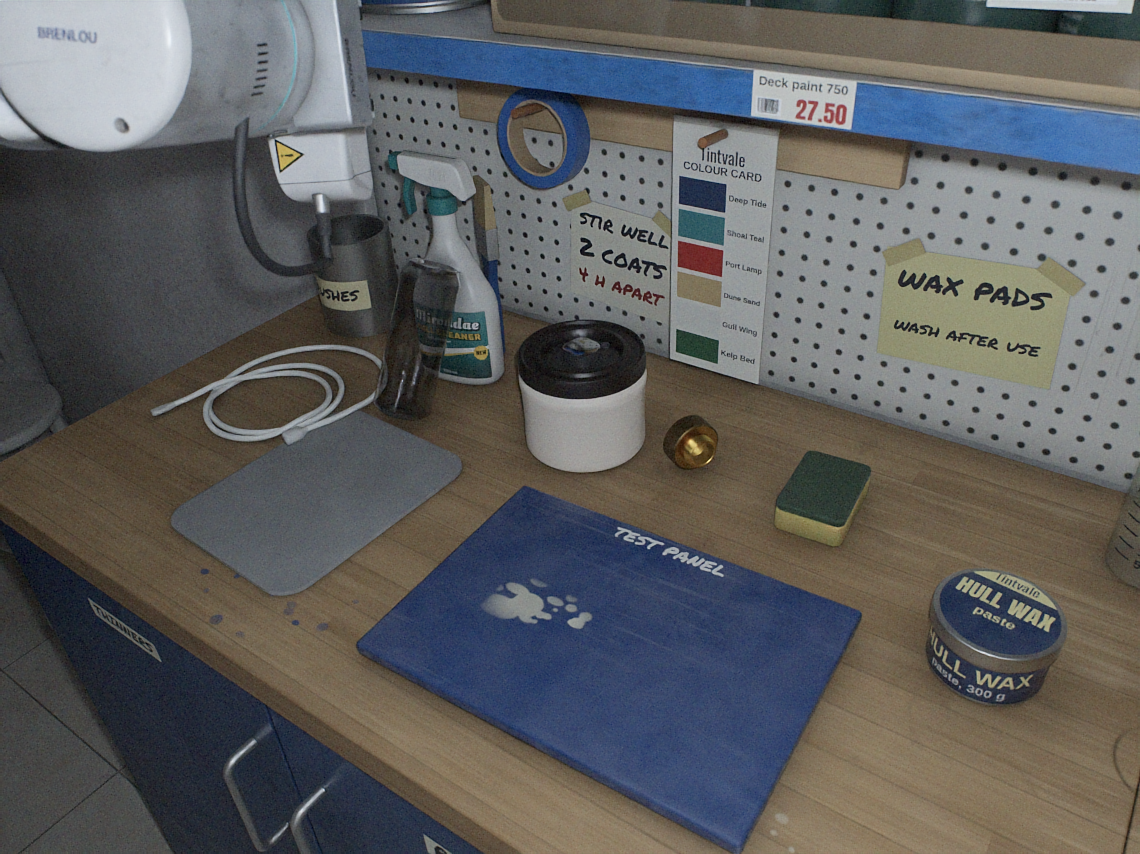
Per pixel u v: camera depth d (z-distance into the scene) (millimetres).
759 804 601
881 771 638
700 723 656
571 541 824
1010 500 870
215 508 913
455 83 1113
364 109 540
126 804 1658
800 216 936
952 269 870
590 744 646
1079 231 788
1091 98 508
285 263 1525
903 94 552
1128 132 492
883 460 932
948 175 830
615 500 900
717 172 892
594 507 893
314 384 1112
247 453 998
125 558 864
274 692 731
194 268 1707
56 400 1989
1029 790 619
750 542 840
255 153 1424
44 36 382
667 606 752
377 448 986
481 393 1076
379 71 1177
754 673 690
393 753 671
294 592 813
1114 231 772
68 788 1691
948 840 593
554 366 918
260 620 789
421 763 663
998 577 707
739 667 696
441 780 650
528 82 708
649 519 874
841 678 707
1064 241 799
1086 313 818
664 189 1015
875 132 573
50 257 2060
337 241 1225
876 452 943
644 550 809
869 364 974
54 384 2445
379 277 1175
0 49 389
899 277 905
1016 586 698
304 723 726
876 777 634
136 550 873
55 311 2196
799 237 948
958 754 645
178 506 926
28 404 1983
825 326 983
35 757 1751
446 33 750
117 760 1738
